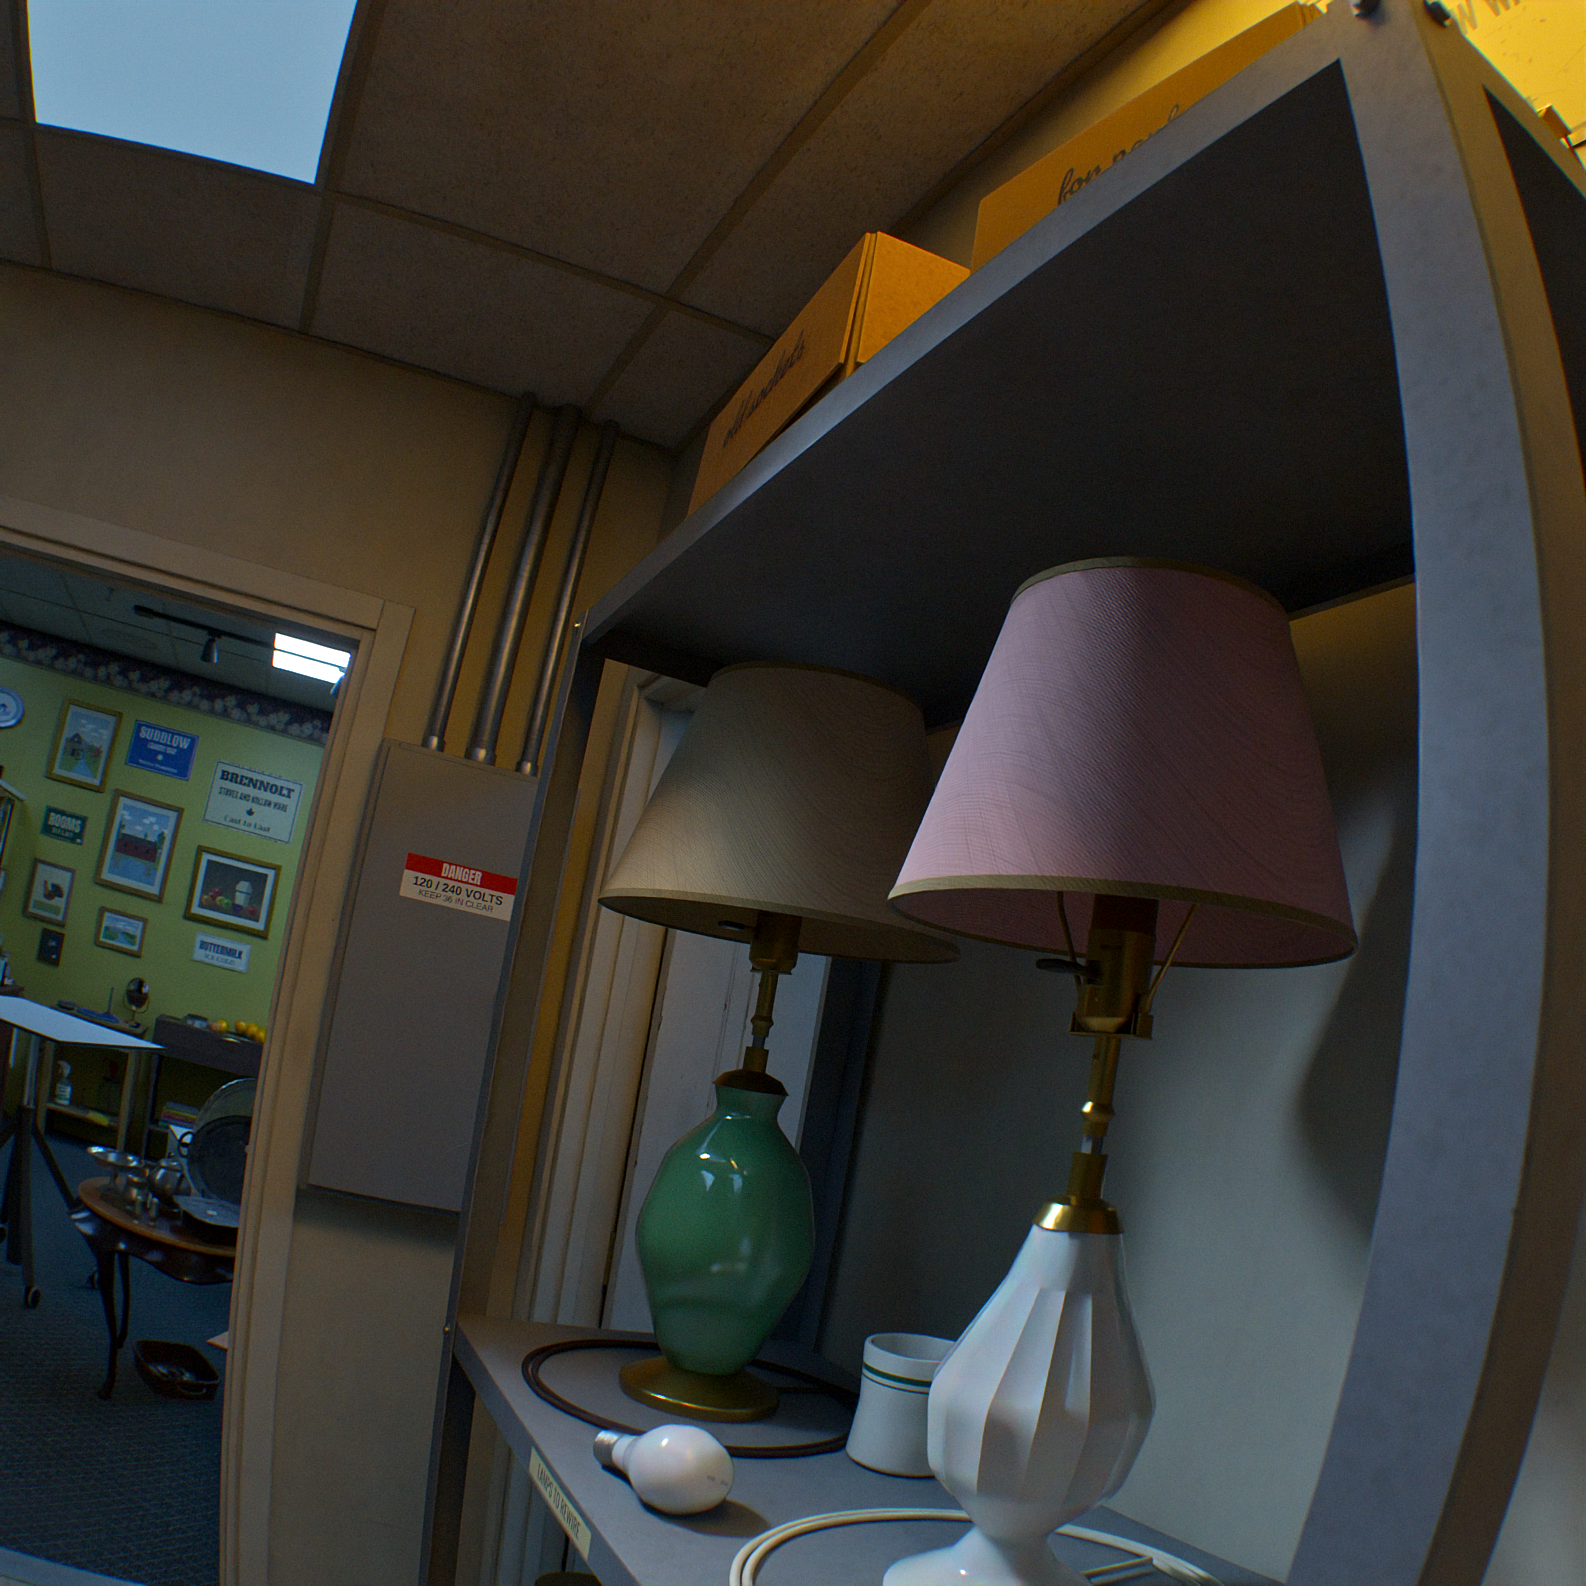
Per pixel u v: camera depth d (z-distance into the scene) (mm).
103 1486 1960
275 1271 1779
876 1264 992
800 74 1277
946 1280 896
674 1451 565
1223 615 516
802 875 776
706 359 1998
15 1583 1370
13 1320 2722
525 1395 729
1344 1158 592
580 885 2162
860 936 1011
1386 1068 584
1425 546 239
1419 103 252
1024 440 636
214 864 6410
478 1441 1893
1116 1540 564
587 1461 623
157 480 1884
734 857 785
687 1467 556
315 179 1535
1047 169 593
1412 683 635
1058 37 1133
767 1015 877
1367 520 630
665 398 2152
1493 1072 192
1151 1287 696
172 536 1890
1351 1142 591
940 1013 1016
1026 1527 463
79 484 1811
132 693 6298
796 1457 698
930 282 762
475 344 2032
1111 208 402
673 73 1300
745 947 2086
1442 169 244
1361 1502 180
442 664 2100
